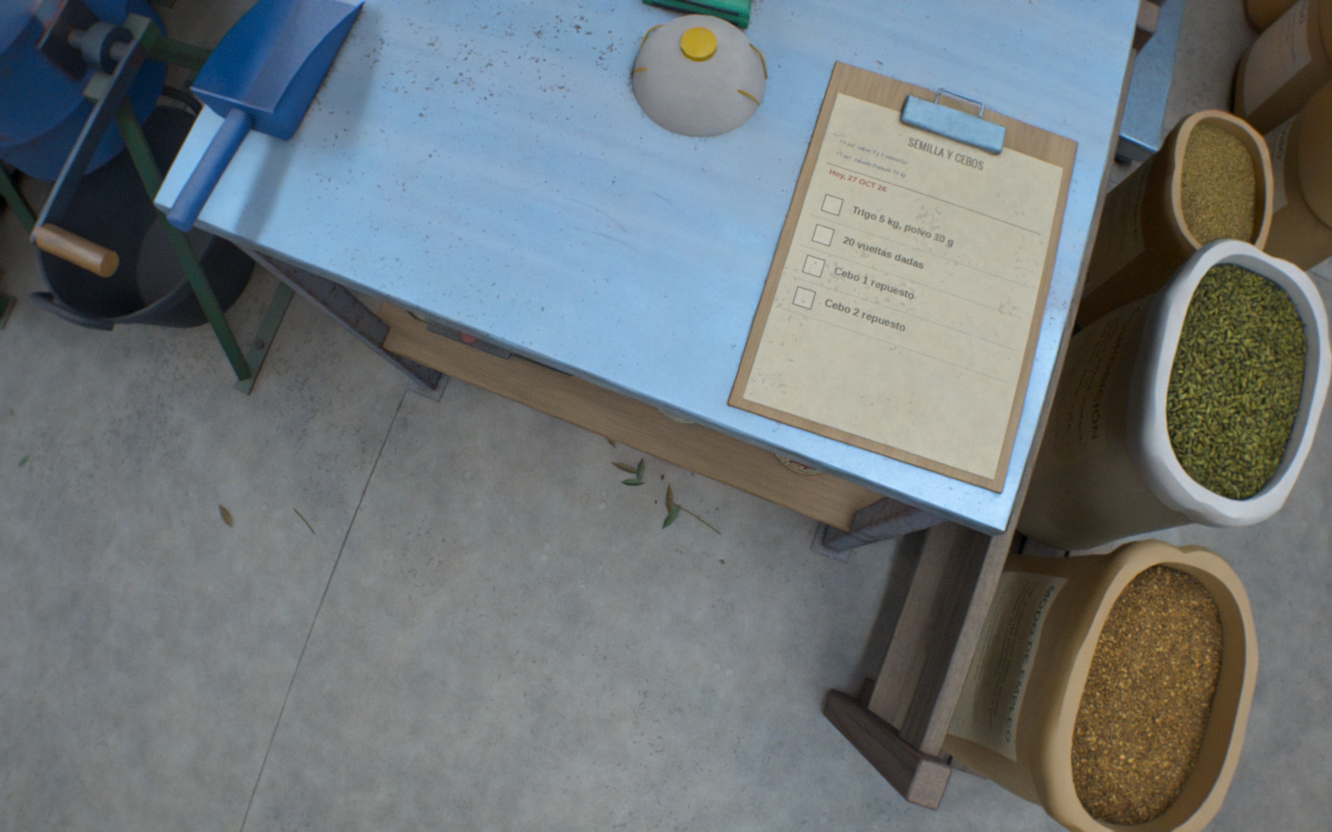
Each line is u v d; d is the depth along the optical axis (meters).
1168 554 0.822
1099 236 1.292
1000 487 0.687
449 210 0.735
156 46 0.991
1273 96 1.479
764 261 0.726
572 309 0.718
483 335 0.719
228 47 0.723
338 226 0.733
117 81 0.912
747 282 0.723
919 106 0.740
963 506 0.688
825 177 0.736
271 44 0.766
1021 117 0.754
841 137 0.743
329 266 0.726
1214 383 0.882
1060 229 0.729
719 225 0.732
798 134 0.749
